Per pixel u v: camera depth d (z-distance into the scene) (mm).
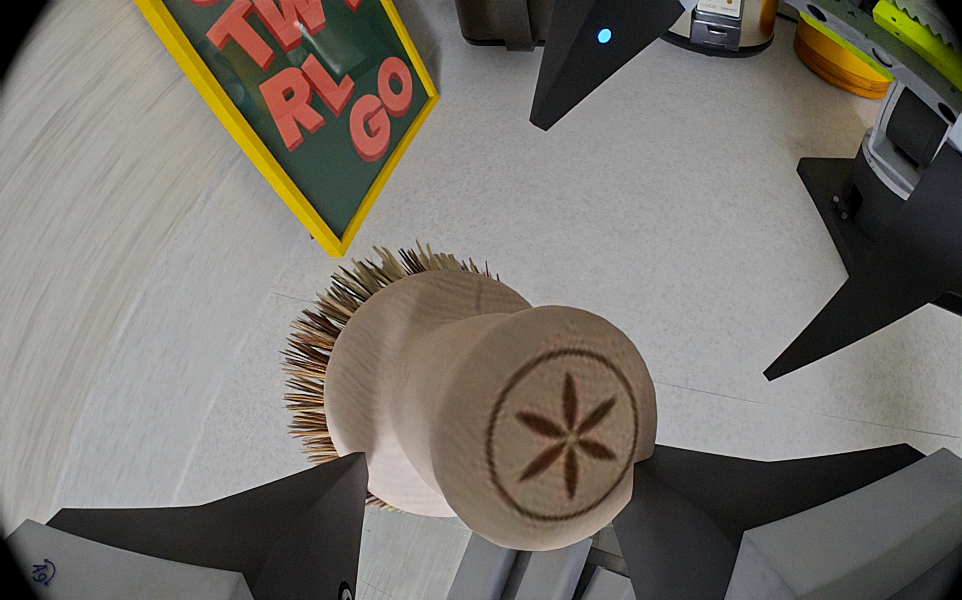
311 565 55
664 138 445
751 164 415
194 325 335
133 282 280
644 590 66
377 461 102
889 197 294
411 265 133
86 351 244
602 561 239
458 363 67
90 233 234
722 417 304
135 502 281
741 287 351
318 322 128
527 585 213
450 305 110
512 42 493
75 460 226
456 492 63
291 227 430
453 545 263
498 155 460
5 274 170
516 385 66
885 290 65
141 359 285
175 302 312
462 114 503
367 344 103
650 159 432
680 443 301
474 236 412
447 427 64
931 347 290
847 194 351
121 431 269
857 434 274
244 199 362
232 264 366
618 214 403
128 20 206
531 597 207
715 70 501
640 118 465
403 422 82
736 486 54
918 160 249
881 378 290
